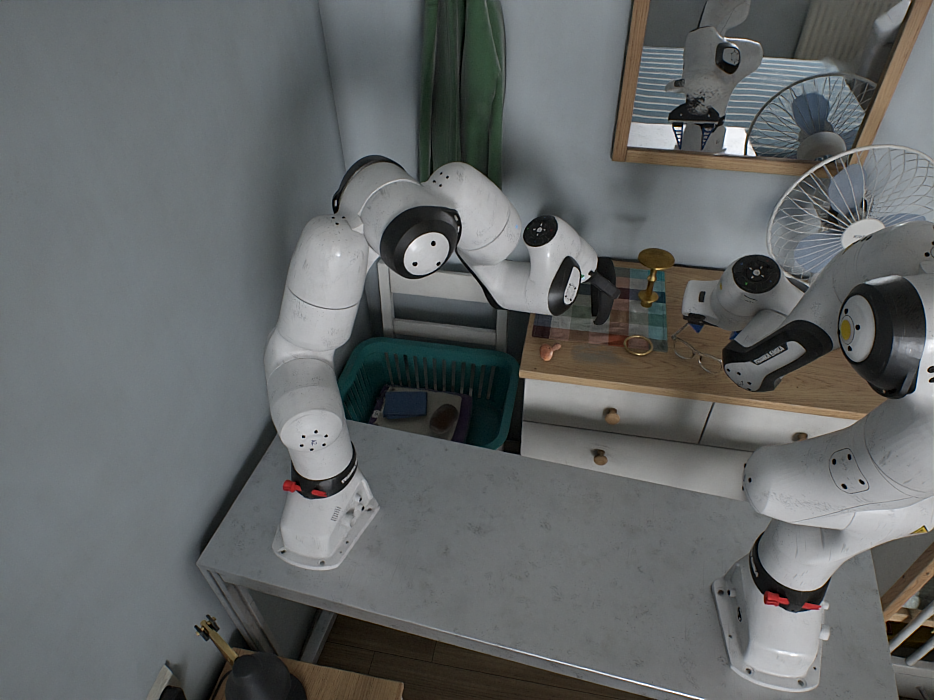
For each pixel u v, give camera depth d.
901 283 0.605
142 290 0.966
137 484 1.009
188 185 1.046
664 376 1.403
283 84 1.319
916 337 0.584
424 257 0.839
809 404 1.336
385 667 1.846
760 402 1.349
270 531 1.214
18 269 0.744
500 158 1.479
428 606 1.103
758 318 1.010
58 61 0.762
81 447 0.879
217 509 1.264
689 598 1.105
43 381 0.800
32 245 0.759
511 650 1.049
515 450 2.388
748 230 1.609
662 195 1.590
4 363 0.740
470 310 1.972
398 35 1.446
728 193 1.553
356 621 1.947
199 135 1.059
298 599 1.155
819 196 1.385
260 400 1.391
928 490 0.672
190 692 1.241
